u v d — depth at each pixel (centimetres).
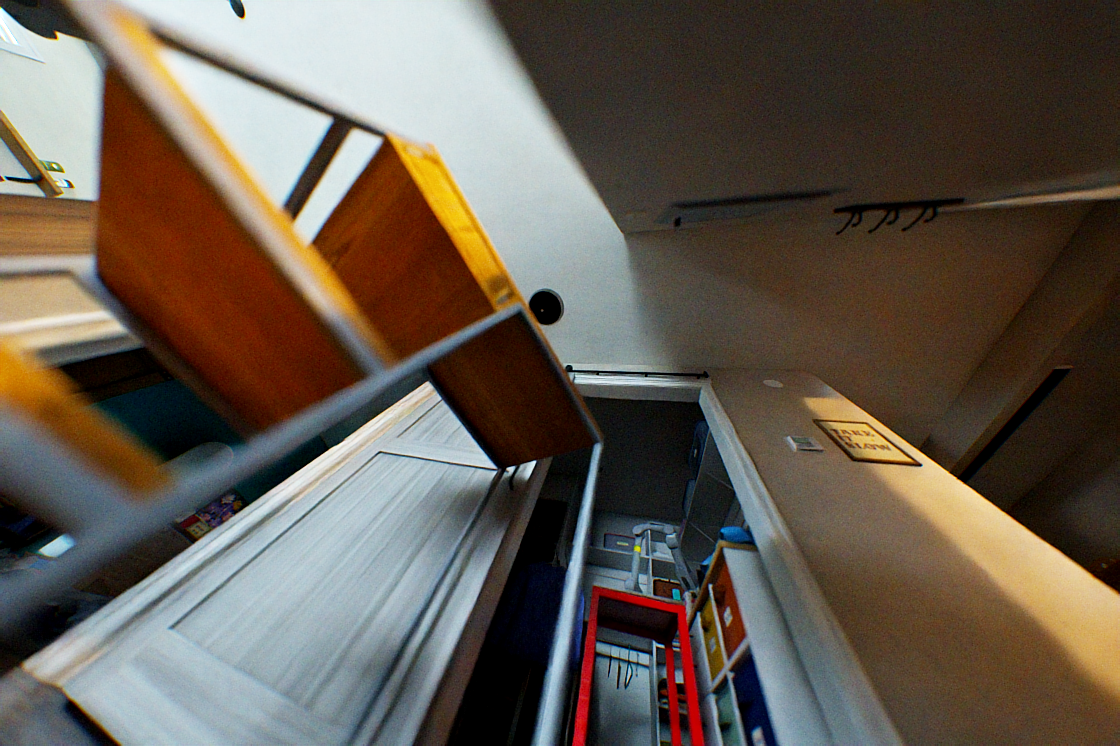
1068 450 181.4
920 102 19.8
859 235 156.6
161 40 25.2
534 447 104.3
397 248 62.2
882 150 31.4
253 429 52.0
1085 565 172.3
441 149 188.9
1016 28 12.5
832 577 77.3
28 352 61.7
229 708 56.6
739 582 90.3
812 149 30.1
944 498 95.9
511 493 110.5
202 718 55.3
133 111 25.6
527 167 182.4
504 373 90.8
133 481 16.1
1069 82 17.6
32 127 192.5
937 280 156.8
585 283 211.6
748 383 189.7
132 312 43.3
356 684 60.9
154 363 161.1
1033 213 133.3
